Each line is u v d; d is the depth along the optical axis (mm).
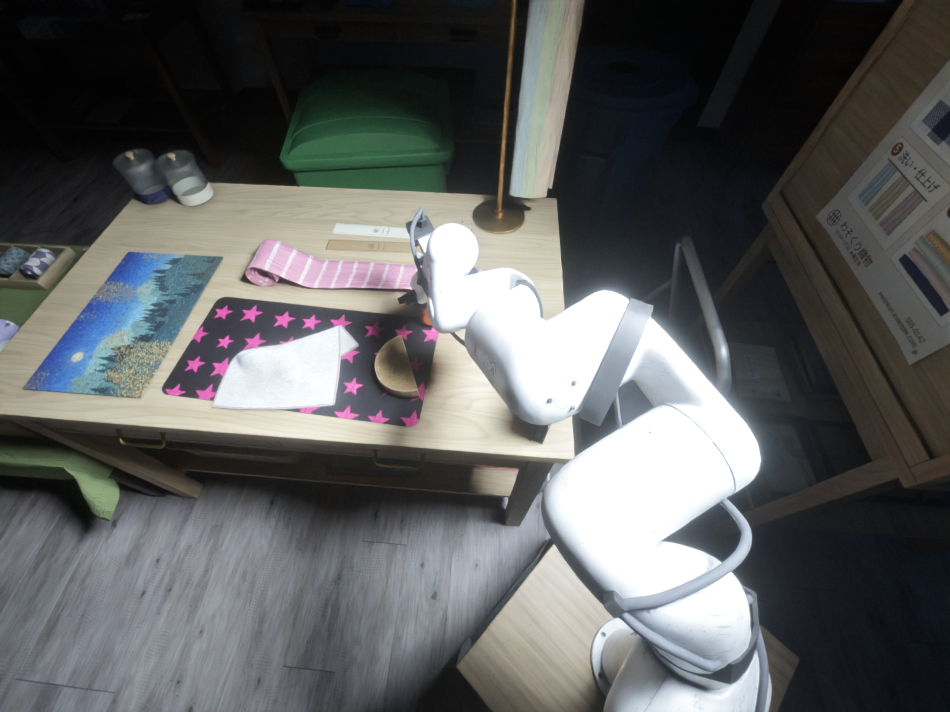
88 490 1059
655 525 286
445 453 743
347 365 824
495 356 368
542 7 693
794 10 1926
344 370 817
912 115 742
